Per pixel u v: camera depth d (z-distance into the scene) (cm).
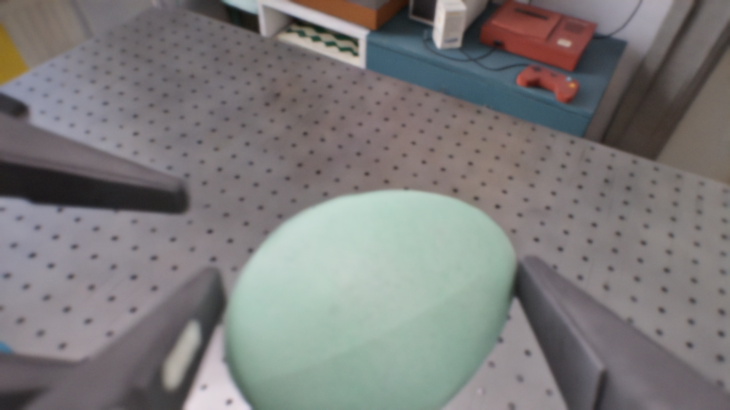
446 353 10.1
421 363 9.8
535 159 59.1
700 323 45.0
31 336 41.4
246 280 10.8
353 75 69.4
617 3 139.6
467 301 10.5
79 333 41.7
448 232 11.0
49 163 13.0
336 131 61.0
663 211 54.2
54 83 64.9
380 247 10.2
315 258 10.1
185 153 57.2
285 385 9.7
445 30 131.9
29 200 13.9
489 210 53.2
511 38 132.5
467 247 11.0
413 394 9.9
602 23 145.0
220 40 74.0
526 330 43.7
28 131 13.4
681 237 51.8
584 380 8.5
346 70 70.2
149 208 14.0
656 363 7.8
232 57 71.0
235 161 56.6
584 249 50.1
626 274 48.3
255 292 10.4
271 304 10.0
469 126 62.8
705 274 48.7
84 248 47.5
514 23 134.8
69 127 59.2
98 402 7.2
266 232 50.2
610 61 135.3
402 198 11.7
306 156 57.7
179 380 9.1
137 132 59.2
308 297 9.7
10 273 45.5
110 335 42.4
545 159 59.2
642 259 49.6
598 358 8.1
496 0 156.7
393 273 9.9
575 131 124.7
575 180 56.9
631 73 149.9
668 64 141.4
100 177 13.1
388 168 56.9
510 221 52.3
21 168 13.0
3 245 47.4
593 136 169.8
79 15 160.4
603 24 145.0
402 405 9.9
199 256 47.5
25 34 139.4
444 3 130.2
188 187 53.5
